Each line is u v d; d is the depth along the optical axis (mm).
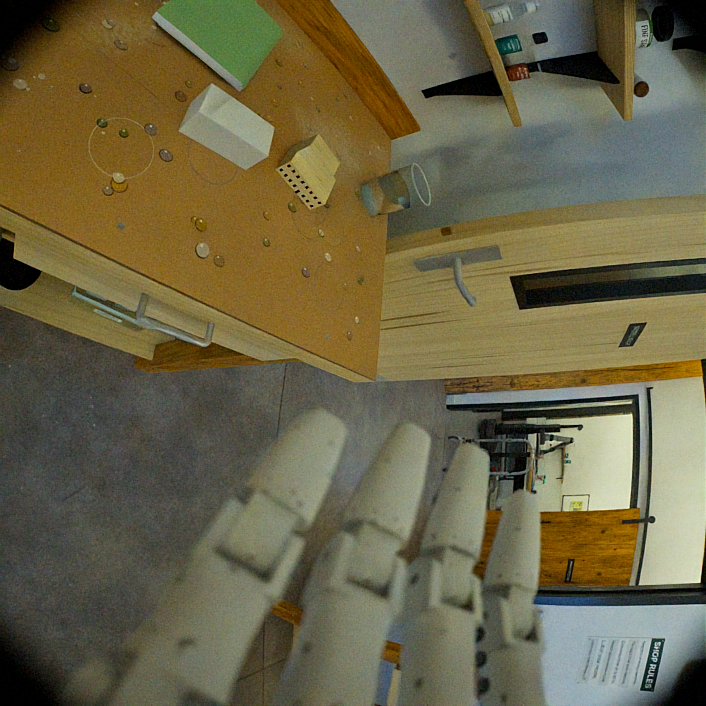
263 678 1172
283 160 392
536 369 1495
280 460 57
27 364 661
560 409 6514
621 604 934
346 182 534
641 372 2507
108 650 648
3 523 514
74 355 805
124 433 936
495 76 475
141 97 218
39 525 608
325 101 495
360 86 579
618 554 2144
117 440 909
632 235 495
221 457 1279
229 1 267
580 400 2907
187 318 406
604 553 2230
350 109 570
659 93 392
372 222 601
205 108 246
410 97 614
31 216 153
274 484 53
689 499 1932
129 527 878
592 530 2387
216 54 266
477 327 1083
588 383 2818
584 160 664
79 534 715
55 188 166
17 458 597
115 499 860
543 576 2486
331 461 62
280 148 396
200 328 442
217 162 309
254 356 567
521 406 3248
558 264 661
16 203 141
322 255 465
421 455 74
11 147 129
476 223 634
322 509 1785
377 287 595
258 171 363
